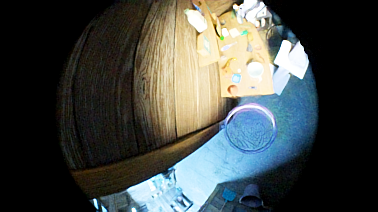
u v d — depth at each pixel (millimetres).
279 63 364
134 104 226
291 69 285
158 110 295
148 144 264
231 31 573
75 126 88
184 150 386
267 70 444
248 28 434
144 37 213
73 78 73
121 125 195
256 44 446
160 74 291
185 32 381
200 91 514
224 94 813
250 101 1183
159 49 273
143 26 196
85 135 109
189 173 2717
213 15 589
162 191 3233
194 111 470
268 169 840
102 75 140
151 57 253
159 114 299
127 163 183
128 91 207
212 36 377
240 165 1315
